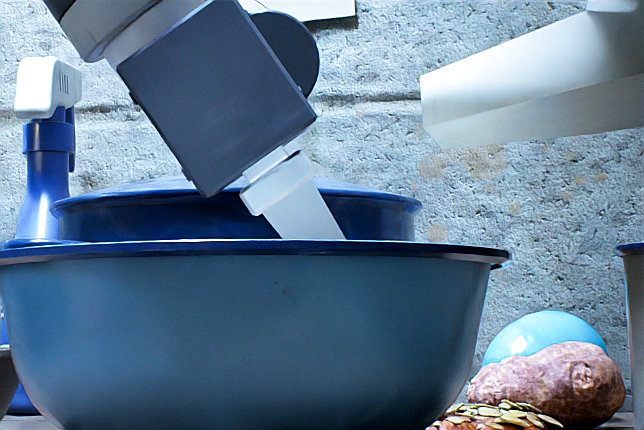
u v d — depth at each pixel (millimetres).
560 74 419
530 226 947
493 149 959
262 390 412
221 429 420
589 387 712
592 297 932
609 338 926
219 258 408
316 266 410
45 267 434
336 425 424
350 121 988
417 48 981
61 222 799
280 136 564
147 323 415
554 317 799
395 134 978
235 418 417
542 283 941
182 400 416
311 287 410
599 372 717
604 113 468
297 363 411
